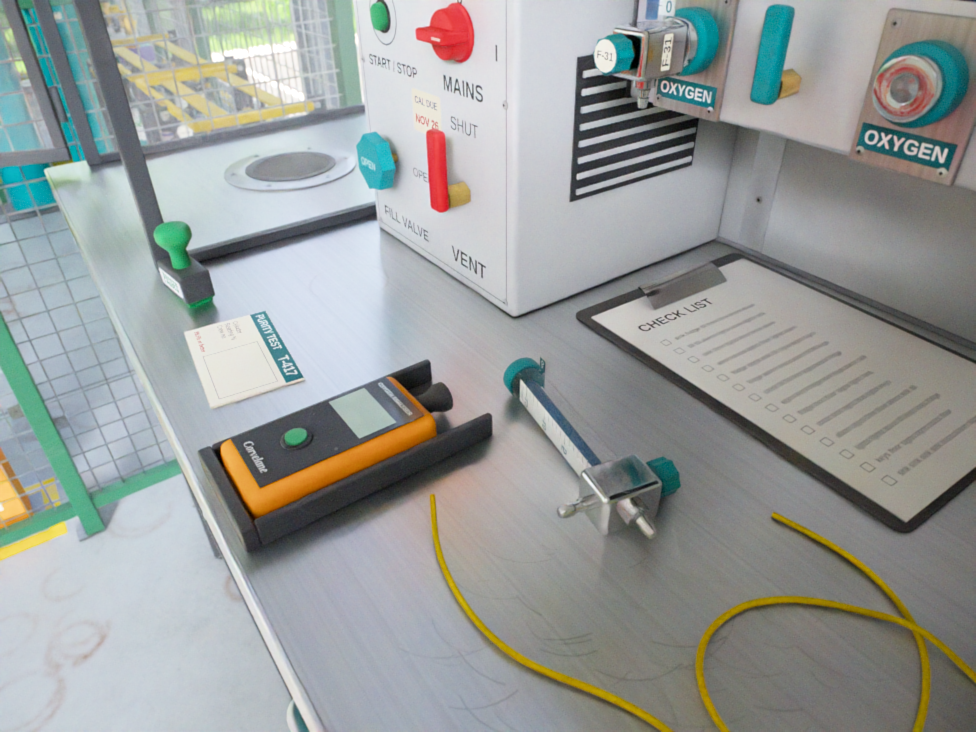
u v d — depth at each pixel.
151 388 0.550
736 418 0.498
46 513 1.514
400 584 0.388
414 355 0.581
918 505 0.422
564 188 0.585
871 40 0.376
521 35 0.490
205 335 0.611
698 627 0.361
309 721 0.336
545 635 0.360
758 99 0.413
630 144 0.602
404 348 0.591
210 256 0.744
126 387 2.075
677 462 0.466
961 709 0.320
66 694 1.264
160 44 2.254
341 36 1.388
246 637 1.361
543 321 0.622
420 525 0.425
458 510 0.434
